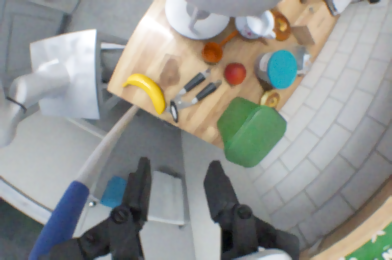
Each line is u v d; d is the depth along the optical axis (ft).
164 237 1.606
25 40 1.174
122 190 1.650
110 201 1.383
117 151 2.434
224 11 0.399
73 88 1.354
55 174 2.178
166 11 0.870
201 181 2.499
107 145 0.594
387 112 0.371
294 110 1.392
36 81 0.748
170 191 2.160
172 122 1.515
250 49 1.178
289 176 1.133
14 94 0.534
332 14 0.849
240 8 0.350
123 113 4.355
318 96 1.119
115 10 2.554
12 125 0.514
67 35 0.969
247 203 1.436
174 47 1.104
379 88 0.447
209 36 1.041
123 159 2.385
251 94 1.455
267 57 1.032
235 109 1.294
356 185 0.503
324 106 1.021
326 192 0.720
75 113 1.541
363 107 0.600
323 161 0.866
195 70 1.248
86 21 2.477
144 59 1.120
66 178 2.359
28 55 1.492
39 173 1.827
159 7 0.873
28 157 1.776
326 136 0.918
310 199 0.826
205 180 0.348
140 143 3.091
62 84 1.174
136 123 3.635
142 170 0.252
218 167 0.299
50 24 1.634
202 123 1.573
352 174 0.568
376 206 0.197
